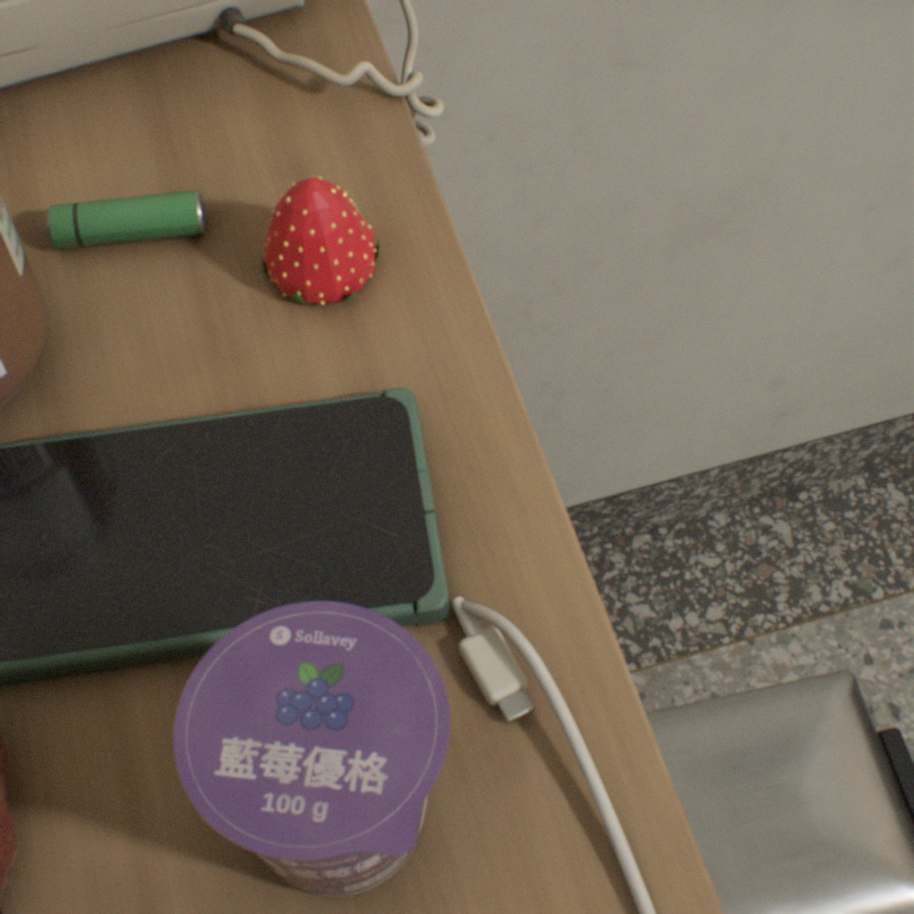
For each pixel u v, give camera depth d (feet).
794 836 3.283
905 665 4.679
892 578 4.842
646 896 1.194
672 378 4.175
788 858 3.261
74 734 1.296
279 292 1.549
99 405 1.480
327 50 1.738
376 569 1.333
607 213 3.467
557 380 4.011
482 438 1.446
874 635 4.737
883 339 4.335
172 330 1.527
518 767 1.268
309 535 1.354
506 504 1.406
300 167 1.641
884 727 4.573
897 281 4.089
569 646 1.326
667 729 3.443
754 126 3.357
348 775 1.063
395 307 1.534
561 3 2.879
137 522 1.367
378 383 1.484
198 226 1.565
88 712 1.307
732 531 4.951
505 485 1.417
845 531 4.939
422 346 1.507
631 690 1.303
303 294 1.517
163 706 1.307
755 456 4.742
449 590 1.359
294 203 1.460
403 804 1.049
